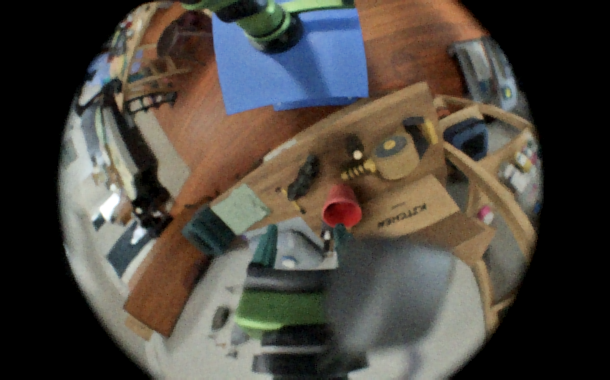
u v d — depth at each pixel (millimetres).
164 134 1377
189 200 2089
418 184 339
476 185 205
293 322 58
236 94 426
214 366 289
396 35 481
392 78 694
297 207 506
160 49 386
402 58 578
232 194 560
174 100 1054
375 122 306
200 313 755
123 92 331
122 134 1111
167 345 408
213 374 229
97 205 1551
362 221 389
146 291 632
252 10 121
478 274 155
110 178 1251
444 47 357
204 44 704
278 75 371
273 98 419
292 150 401
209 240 960
